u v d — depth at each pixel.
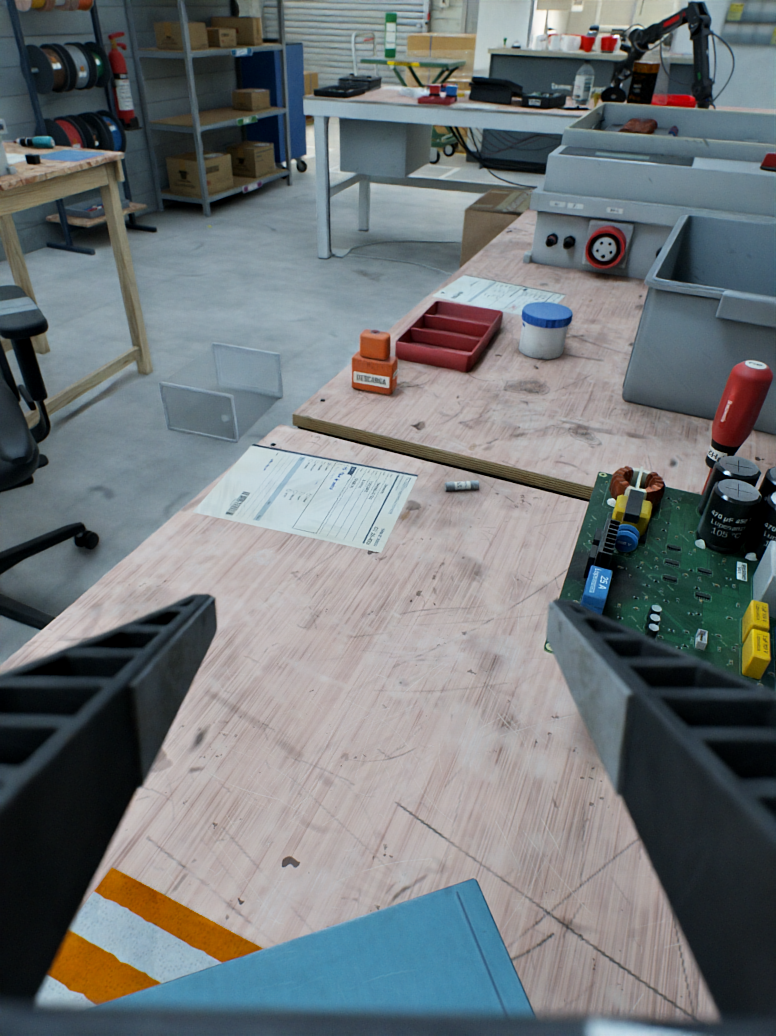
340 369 2.862
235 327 3.198
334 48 9.512
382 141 3.731
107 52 4.159
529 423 0.896
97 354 2.929
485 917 0.315
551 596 0.636
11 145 2.396
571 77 5.642
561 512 0.741
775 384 0.849
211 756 0.495
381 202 5.206
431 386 0.975
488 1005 0.288
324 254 4.034
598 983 0.386
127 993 0.376
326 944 0.305
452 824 0.458
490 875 0.432
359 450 0.834
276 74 5.289
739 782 0.075
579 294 1.295
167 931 0.402
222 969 0.296
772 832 0.066
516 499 0.759
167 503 2.087
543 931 0.407
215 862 0.435
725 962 0.073
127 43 4.275
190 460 2.281
